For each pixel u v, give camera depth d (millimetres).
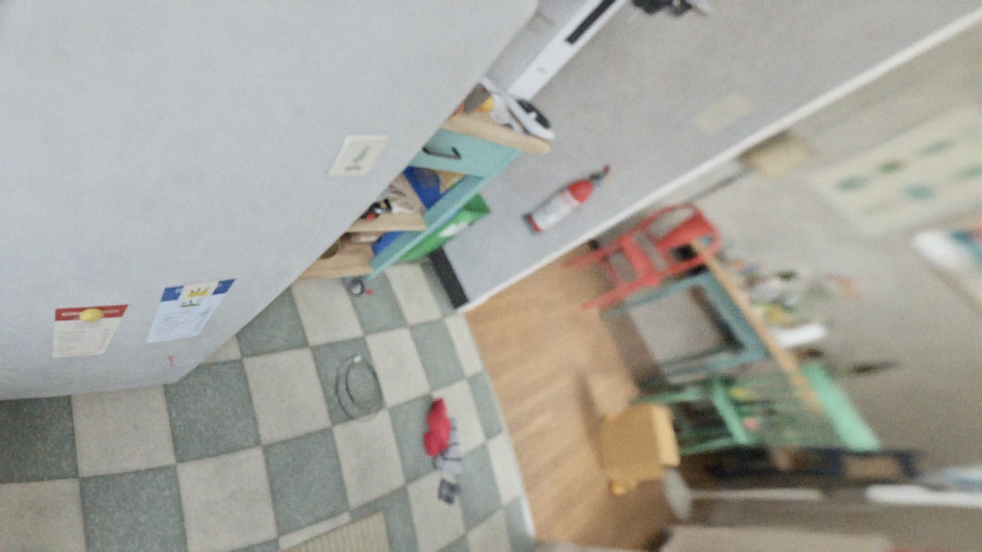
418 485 922
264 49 162
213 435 1048
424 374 1118
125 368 771
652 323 1096
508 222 941
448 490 894
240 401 1097
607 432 855
